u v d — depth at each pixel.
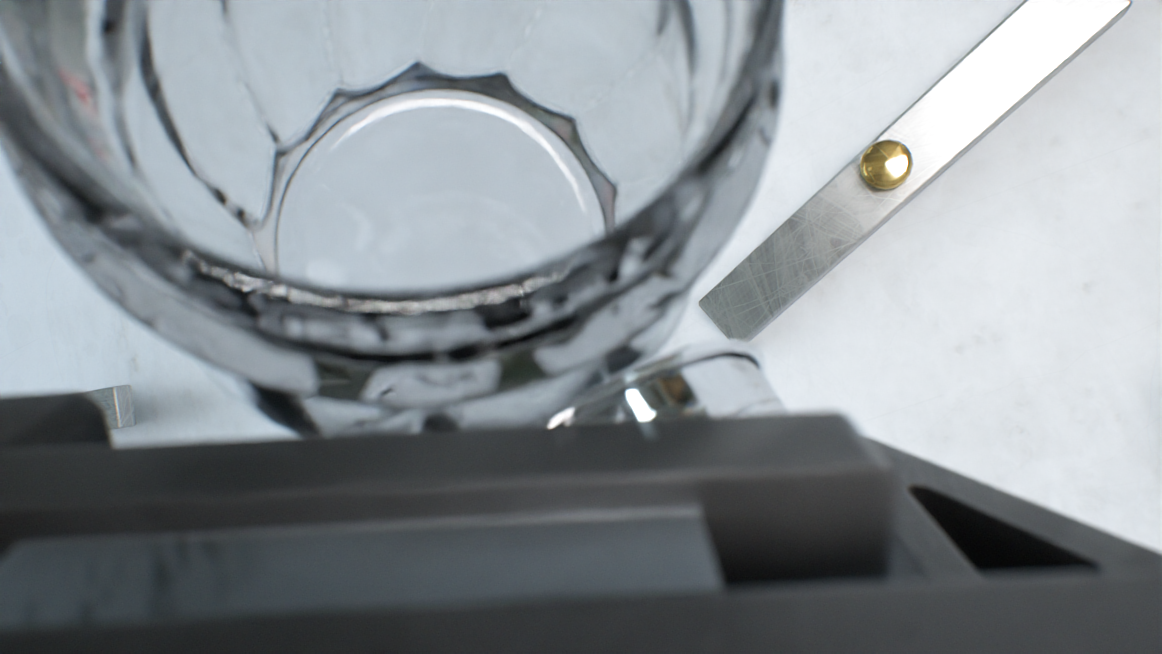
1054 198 0.335
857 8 0.366
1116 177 0.325
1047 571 0.078
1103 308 0.329
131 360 0.612
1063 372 0.336
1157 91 0.318
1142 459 0.325
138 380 0.609
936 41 0.352
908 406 0.364
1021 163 0.340
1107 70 0.325
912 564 0.075
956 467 0.357
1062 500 0.339
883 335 0.368
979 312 0.350
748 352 0.096
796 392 0.387
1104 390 0.330
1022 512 0.082
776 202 0.387
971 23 0.346
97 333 0.629
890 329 0.366
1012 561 0.081
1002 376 0.347
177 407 0.590
